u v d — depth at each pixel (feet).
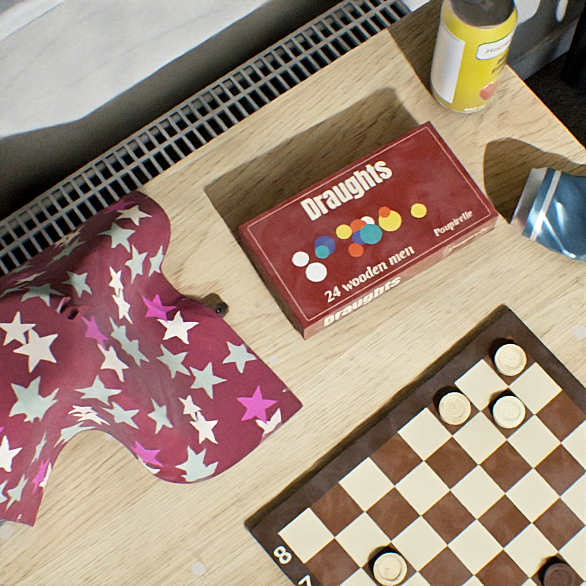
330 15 4.047
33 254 3.769
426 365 3.136
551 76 6.280
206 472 3.005
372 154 3.205
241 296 3.219
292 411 3.096
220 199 3.325
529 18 5.668
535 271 3.225
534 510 2.962
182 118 3.910
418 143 3.214
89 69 3.566
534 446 3.022
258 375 3.133
